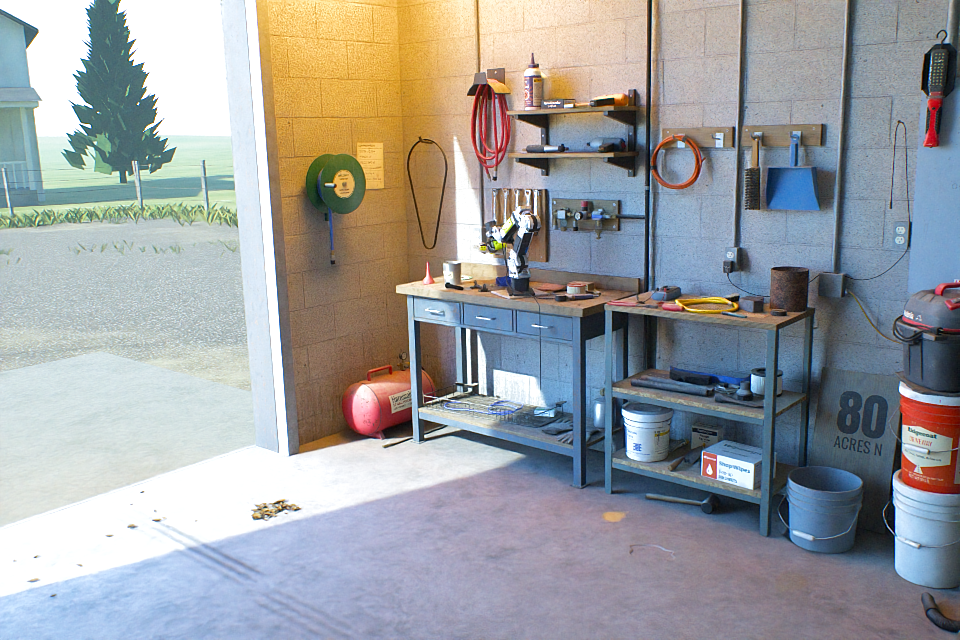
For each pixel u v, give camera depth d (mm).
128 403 5946
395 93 5280
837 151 3745
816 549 3612
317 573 3557
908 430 3284
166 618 3253
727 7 3959
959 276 3396
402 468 4652
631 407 4215
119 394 6165
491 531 3888
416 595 3366
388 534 3887
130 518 4127
